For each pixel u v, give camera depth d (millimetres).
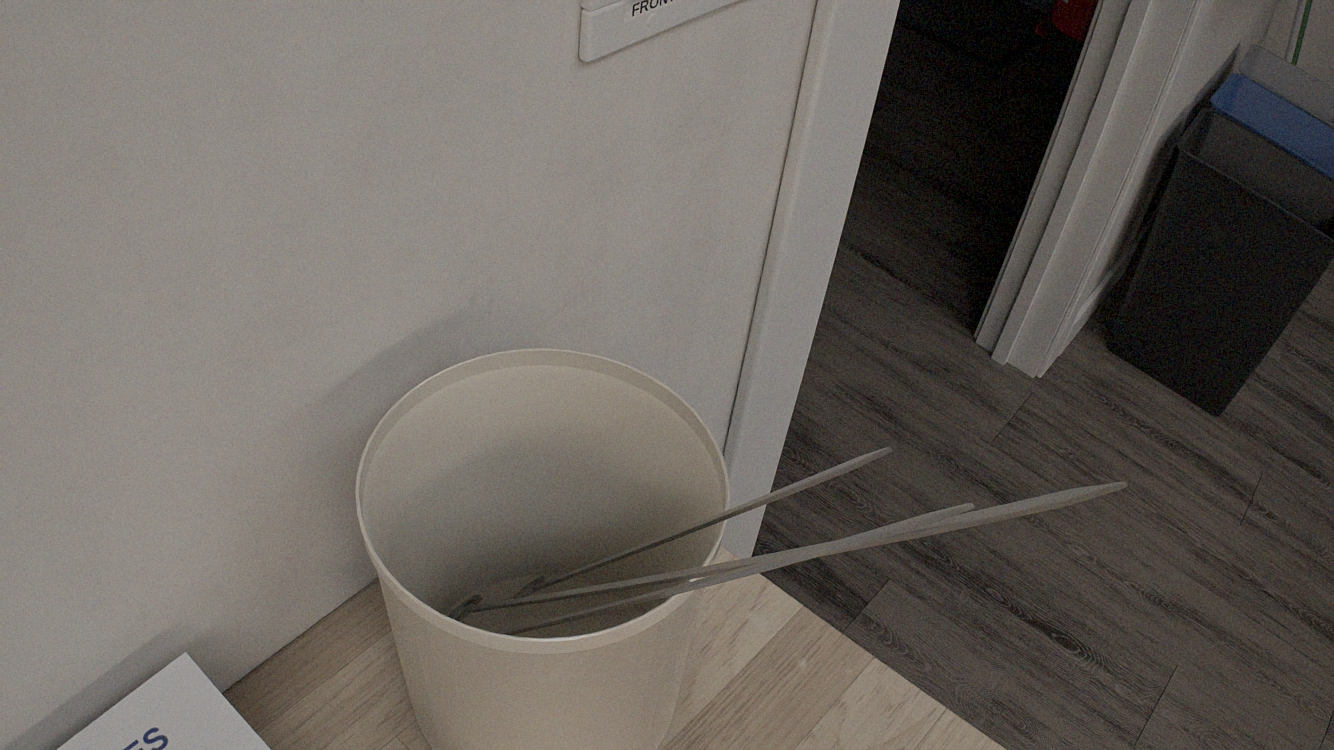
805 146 540
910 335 1999
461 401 366
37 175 223
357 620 443
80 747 306
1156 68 1450
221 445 334
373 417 395
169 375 298
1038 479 1762
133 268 266
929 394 1887
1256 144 1763
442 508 399
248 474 353
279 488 371
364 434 397
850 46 514
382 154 322
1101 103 1536
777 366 691
